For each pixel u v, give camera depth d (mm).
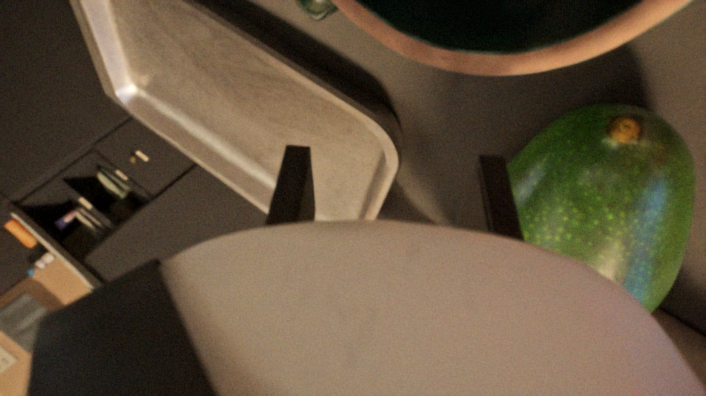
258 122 285
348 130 235
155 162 1675
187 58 283
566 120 126
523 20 88
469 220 76
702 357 183
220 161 342
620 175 111
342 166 262
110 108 1747
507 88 167
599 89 147
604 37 66
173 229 1530
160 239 1502
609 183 112
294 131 267
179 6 217
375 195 229
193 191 1623
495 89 170
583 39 69
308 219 77
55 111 1688
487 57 82
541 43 76
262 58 207
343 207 295
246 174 338
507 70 80
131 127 1738
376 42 189
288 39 220
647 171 109
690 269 172
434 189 232
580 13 77
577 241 119
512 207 64
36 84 1738
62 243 1811
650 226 112
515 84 164
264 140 296
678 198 111
